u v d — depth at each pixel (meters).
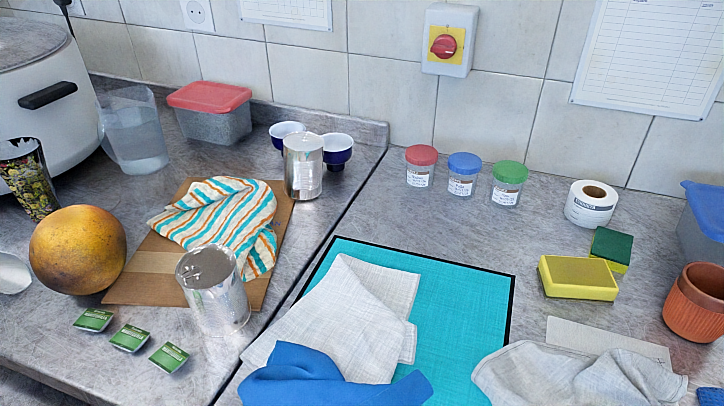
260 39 1.044
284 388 0.534
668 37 0.761
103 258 0.654
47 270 0.629
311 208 0.869
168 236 0.779
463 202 0.887
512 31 0.845
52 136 0.878
